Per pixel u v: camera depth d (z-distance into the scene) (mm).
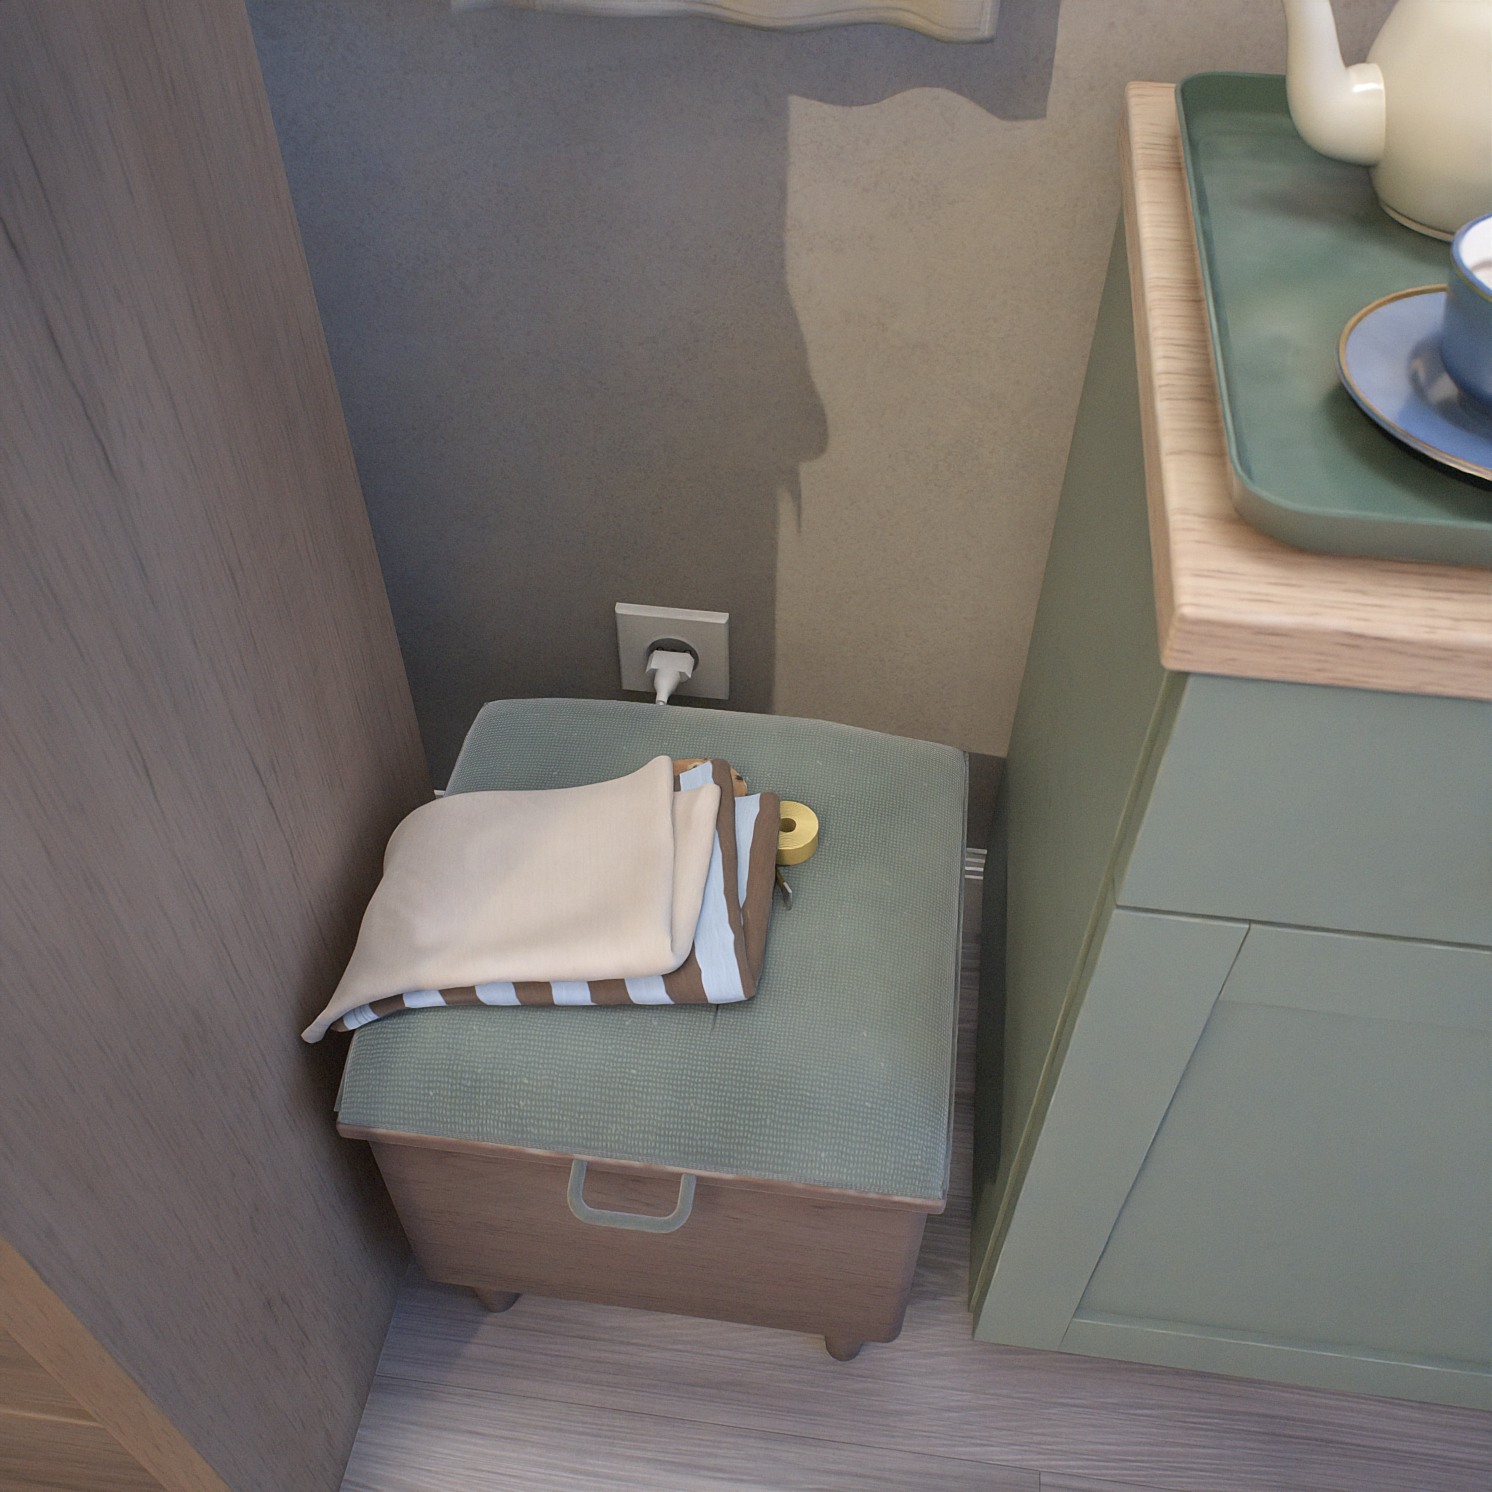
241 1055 733
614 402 933
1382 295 576
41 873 538
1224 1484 972
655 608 1059
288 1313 837
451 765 1229
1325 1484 973
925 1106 755
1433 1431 997
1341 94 579
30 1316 606
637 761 898
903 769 905
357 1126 785
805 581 1024
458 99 798
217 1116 713
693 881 791
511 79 786
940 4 655
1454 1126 683
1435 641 446
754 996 778
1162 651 468
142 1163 640
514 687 1146
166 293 583
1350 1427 998
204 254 610
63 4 495
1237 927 581
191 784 649
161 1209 663
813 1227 816
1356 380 504
